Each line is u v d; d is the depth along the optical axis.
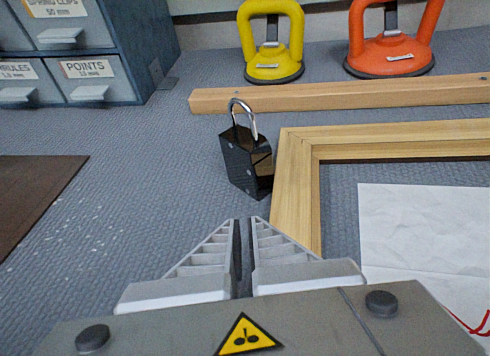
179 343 0.066
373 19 0.543
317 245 0.261
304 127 0.358
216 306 0.075
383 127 0.340
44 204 0.343
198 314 0.073
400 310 0.068
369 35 0.559
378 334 0.063
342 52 0.528
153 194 0.339
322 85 0.415
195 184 0.343
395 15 0.448
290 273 0.090
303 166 0.312
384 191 0.304
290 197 0.284
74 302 0.260
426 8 0.438
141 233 0.303
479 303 0.223
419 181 0.308
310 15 0.551
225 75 0.521
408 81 0.395
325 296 0.075
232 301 0.076
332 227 0.281
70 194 0.355
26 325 0.252
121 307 0.085
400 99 0.391
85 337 0.068
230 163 0.312
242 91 0.429
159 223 0.309
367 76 0.448
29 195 0.357
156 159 0.382
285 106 0.417
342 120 0.394
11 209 0.344
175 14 0.563
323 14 0.548
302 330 0.065
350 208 0.294
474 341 0.060
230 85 0.495
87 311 0.253
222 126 0.417
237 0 0.535
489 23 0.530
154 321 0.073
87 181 0.367
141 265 0.277
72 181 0.370
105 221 0.319
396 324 0.065
